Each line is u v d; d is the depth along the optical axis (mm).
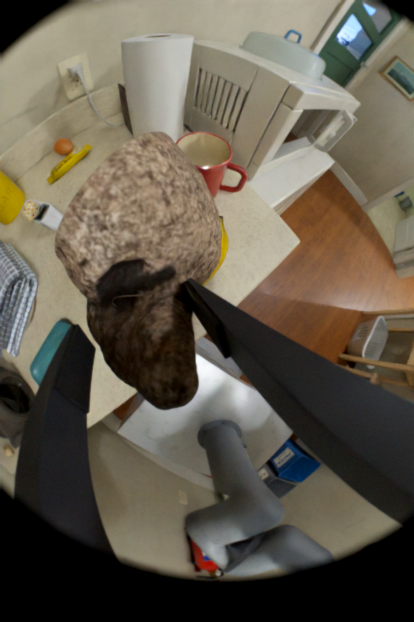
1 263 130
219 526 72
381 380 921
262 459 357
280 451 793
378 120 939
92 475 288
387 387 852
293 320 1265
